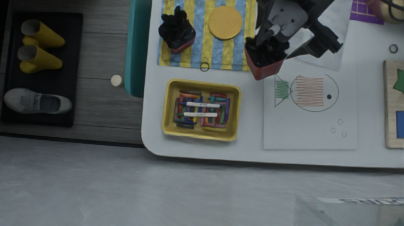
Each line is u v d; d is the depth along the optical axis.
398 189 0.521
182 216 0.304
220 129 0.730
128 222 0.271
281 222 0.301
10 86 1.266
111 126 1.261
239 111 0.699
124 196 0.369
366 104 0.746
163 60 0.747
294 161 0.738
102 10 1.288
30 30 1.114
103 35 1.282
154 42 0.753
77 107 1.265
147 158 0.818
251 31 0.751
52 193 0.347
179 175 0.568
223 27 0.741
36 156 0.659
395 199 0.216
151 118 0.743
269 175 0.643
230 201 0.384
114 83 0.717
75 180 0.438
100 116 1.264
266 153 0.739
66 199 0.328
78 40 1.276
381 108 0.745
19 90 1.224
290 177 0.629
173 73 0.749
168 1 0.755
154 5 0.758
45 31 1.080
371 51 0.753
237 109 0.700
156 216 0.297
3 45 1.280
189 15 0.753
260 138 0.741
